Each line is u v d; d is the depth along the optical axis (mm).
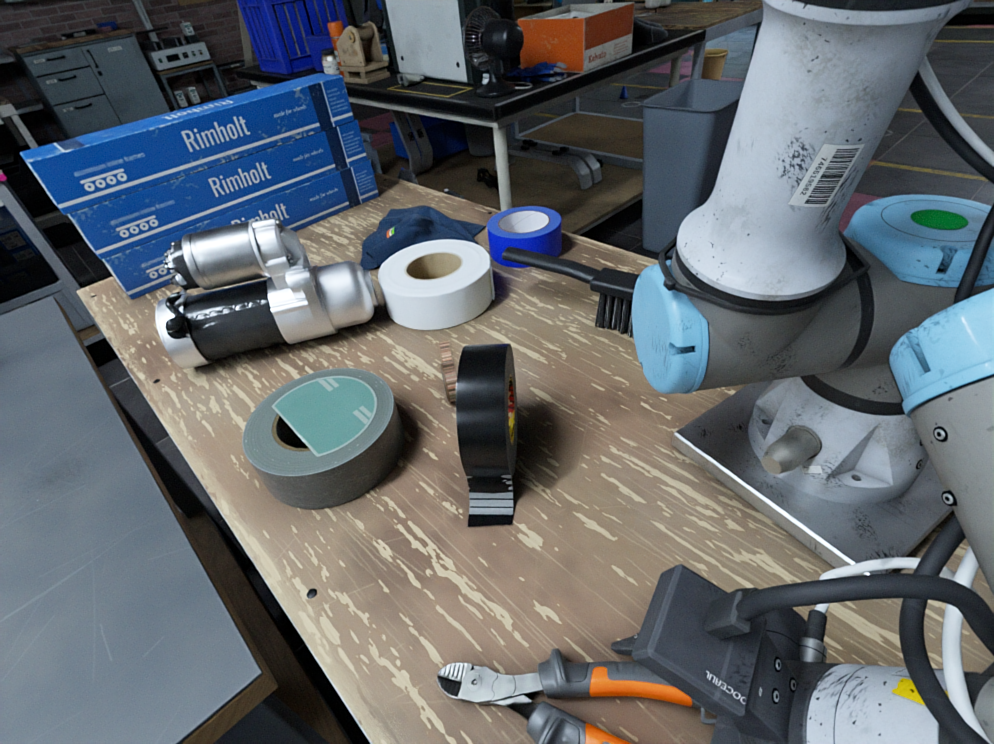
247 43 2676
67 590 433
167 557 446
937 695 144
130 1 4932
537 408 548
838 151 220
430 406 570
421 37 1896
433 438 532
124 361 707
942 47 4487
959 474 140
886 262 307
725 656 173
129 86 4768
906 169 2719
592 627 373
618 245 2443
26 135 2880
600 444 501
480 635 377
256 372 654
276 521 475
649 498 449
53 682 376
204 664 373
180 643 387
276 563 441
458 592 404
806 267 266
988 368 131
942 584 133
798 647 229
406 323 686
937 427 145
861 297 304
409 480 494
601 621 375
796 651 227
